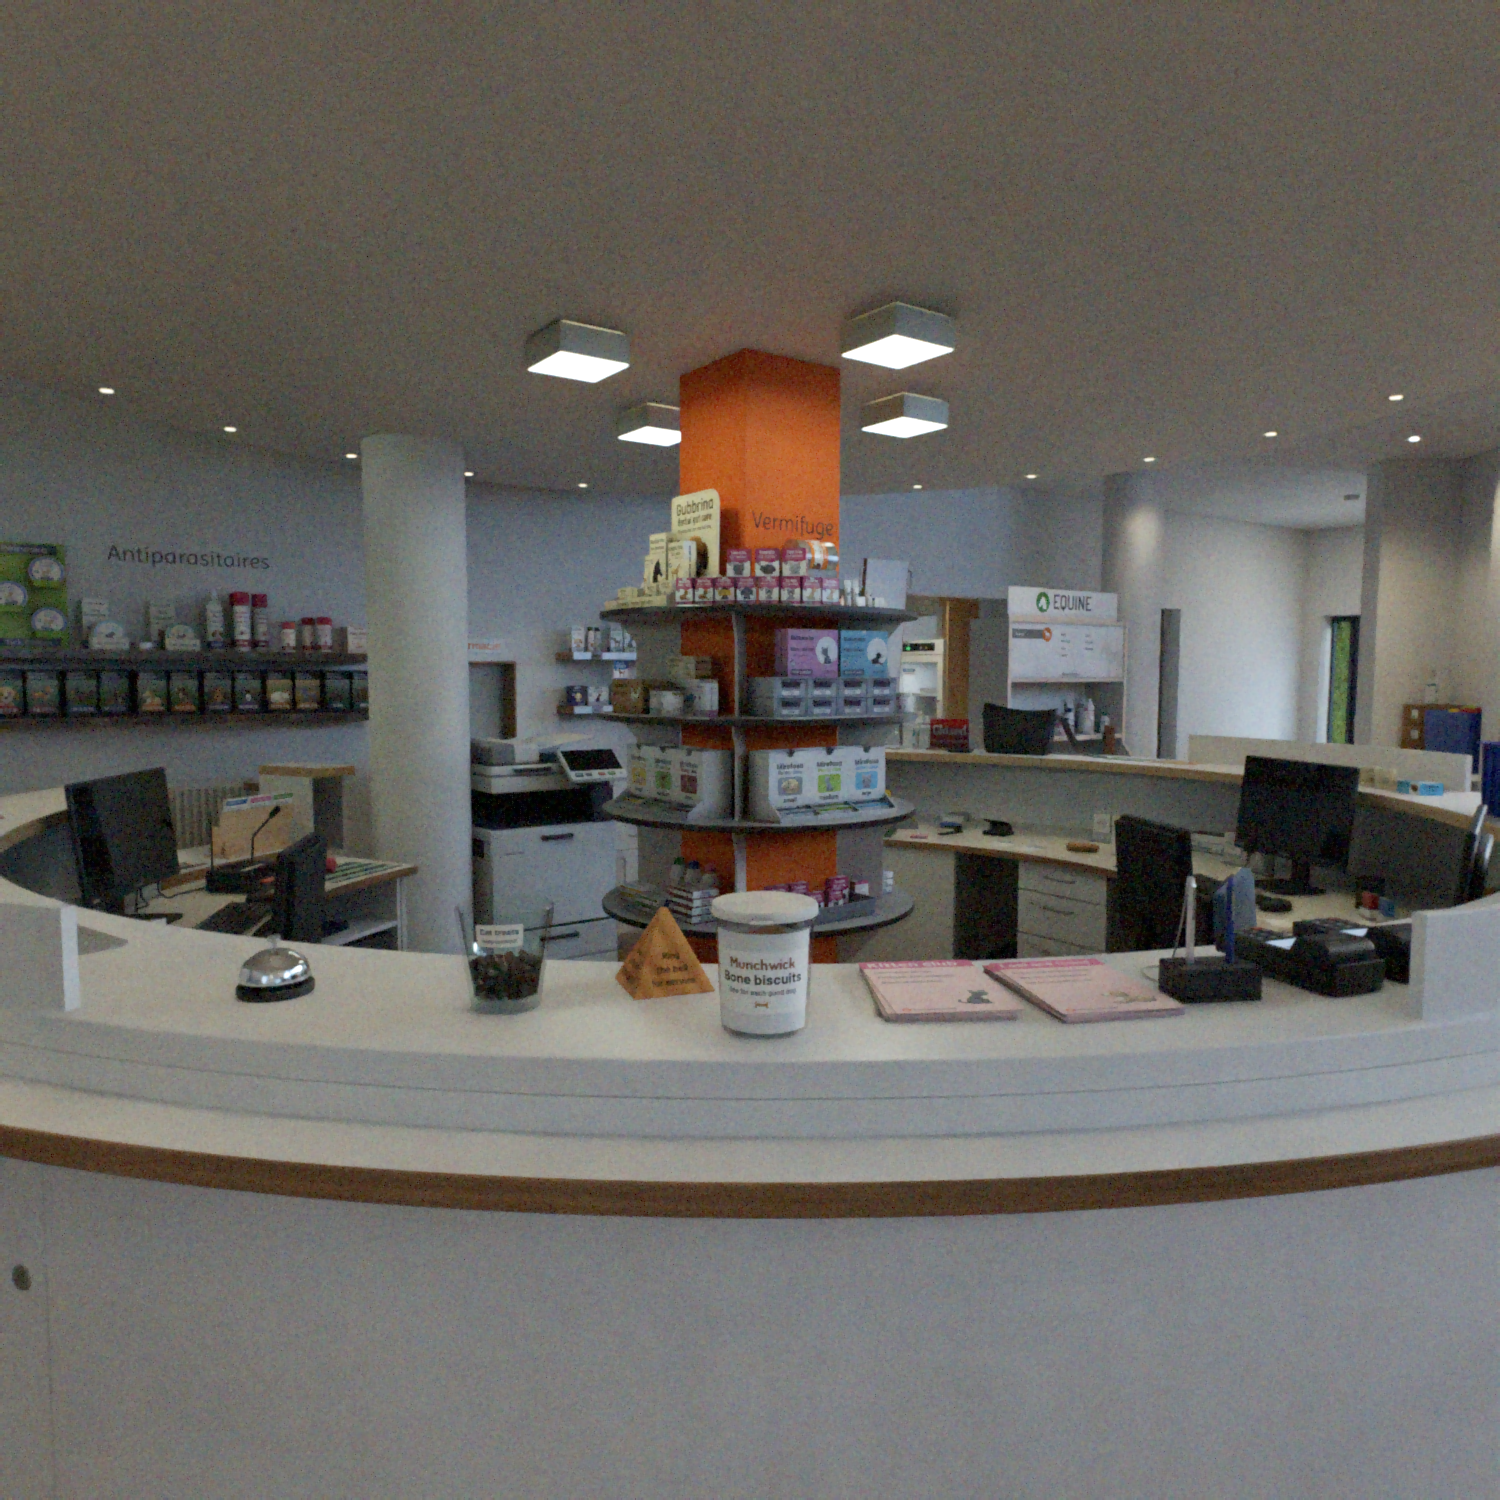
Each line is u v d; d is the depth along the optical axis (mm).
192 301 2714
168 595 4757
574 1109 1087
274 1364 1164
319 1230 1139
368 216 2203
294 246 2361
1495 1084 1228
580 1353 1107
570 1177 993
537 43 1599
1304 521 9722
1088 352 3123
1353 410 3822
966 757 5148
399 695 4280
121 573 4649
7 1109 1153
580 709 5728
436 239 2317
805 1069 1076
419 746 4303
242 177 2036
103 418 4576
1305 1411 1181
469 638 5561
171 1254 1188
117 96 1757
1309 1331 1175
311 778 4386
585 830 4750
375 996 1289
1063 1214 1107
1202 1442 1154
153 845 3279
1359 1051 1164
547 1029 1169
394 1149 1052
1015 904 5122
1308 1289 1170
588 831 4759
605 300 2689
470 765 4657
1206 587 9438
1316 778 3606
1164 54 1629
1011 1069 1089
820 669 3063
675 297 2666
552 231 2272
